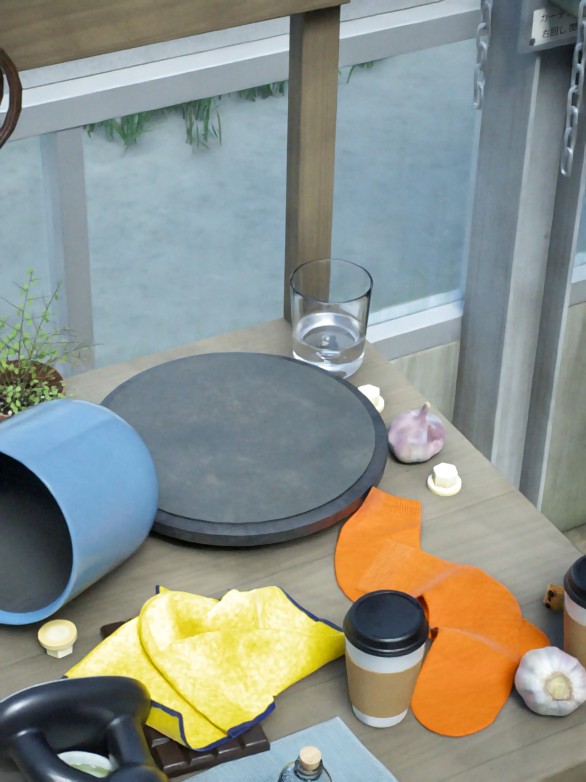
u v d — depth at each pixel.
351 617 1.388
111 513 1.465
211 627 1.462
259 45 2.095
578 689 1.433
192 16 1.594
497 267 2.354
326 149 1.774
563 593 1.567
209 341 1.869
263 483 1.617
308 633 1.475
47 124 1.987
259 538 1.571
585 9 2.036
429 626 1.525
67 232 2.083
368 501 1.626
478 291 2.414
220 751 1.396
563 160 1.685
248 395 1.724
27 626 1.523
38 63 1.545
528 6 2.077
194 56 2.068
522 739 1.433
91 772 1.362
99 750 1.379
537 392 2.532
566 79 2.251
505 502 1.670
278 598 1.536
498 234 2.329
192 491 1.606
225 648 1.450
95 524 1.445
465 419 2.546
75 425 1.488
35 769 1.298
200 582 1.572
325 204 1.812
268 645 1.455
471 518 1.650
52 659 1.492
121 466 1.489
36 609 1.478
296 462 1.642
